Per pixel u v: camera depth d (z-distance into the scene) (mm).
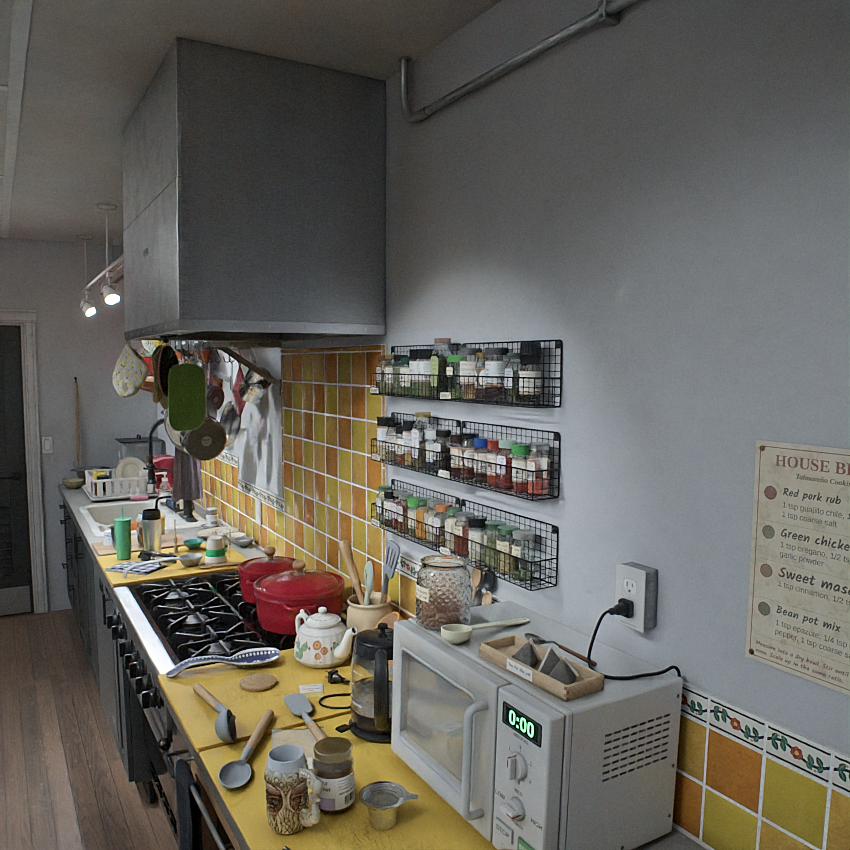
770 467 1129
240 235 1967
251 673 1950
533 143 1592
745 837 1178
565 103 1498
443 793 1359
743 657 1187
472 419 1841
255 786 1429
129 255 2543
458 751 1342
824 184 1036
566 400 1537
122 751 2934
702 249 1226
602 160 1416
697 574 1263
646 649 1371
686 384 1268
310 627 2000
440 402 1969
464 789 1222
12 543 4948
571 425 1527
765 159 1115
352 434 2433
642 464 1363
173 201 1910
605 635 1464
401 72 1996
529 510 1660
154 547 3114
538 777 1119
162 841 2627
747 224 1149
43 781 2993
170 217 1947
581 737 1133
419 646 1428
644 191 1329
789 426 1103
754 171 1133
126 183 2562
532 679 1215
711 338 1219
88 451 5161
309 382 2746
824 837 1060
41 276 4918
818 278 1052
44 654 4337
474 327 1817
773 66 1093
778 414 1118
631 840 1216
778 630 1126
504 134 1679
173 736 1948
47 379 4988
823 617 1061
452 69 1851
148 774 2849
